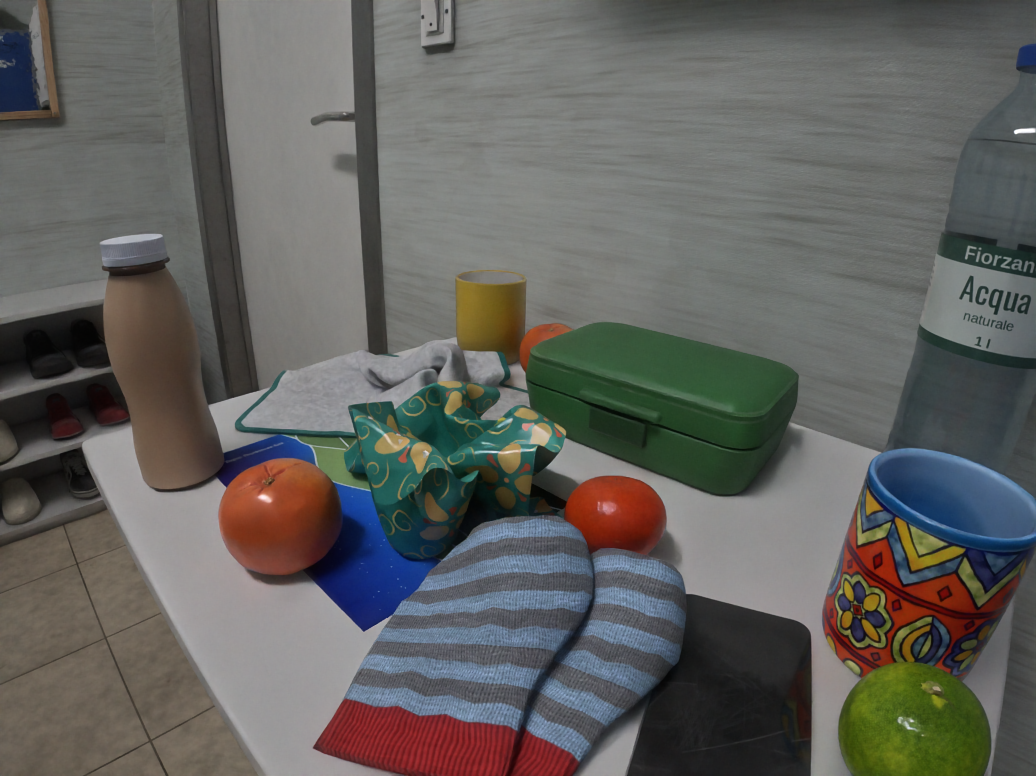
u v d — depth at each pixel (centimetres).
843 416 49.9
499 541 27.0
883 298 45.0
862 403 48.4
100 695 97.6
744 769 20.4
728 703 23.4
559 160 64.4
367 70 83.0
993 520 24.8
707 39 48.9
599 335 51.0
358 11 80.8
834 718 23.3
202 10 131.4
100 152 149.7
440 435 42.1
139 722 93.5
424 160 80.6
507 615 24.8
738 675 24.8
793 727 22.1
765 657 25.8
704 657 25.9
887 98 40.4
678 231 56.7
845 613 25.6
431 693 22.9
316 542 30.5
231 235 155.2
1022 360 30.3
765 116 47.6
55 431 142.3
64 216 147.7
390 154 85.7
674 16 50.3
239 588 30.2
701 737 21.9
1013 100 34.4
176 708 97.5
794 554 34.4
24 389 129.6
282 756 21.3
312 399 53.6
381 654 25.5
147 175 161.3
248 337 167.8
